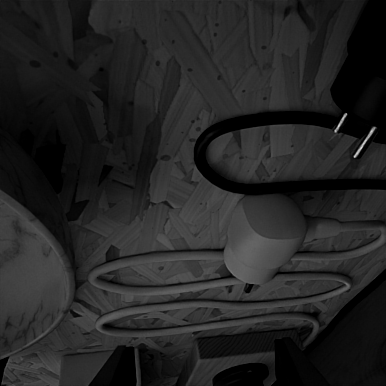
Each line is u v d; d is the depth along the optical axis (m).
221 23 0.129
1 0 0.111
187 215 0.201
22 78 0.130
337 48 0.145
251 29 0.133
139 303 0.262
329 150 0.185
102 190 0.176
